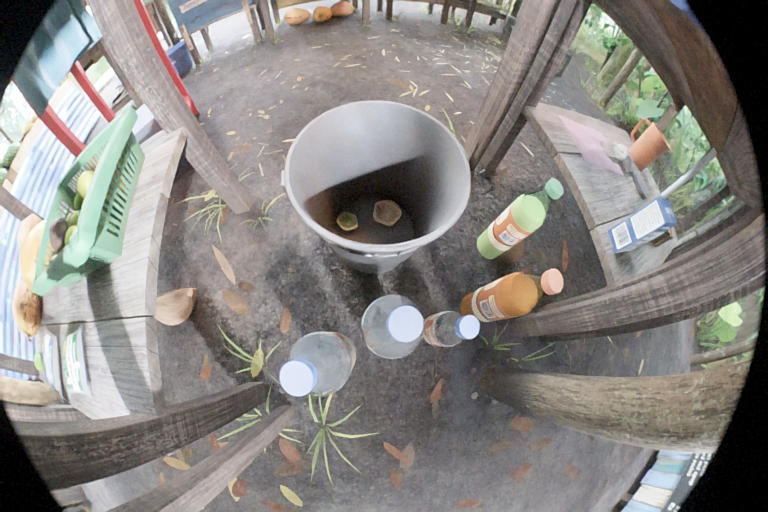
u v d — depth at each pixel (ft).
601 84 3.833
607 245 0.952
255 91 2.652
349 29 3.495
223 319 1.629
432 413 1.426
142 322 0.586
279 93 2.595
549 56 0.884
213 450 1.205
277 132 2.309
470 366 1.536
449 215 1.087
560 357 1.531
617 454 0.929
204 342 1.550
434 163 1.373
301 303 1.702
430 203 1.545
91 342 0.504
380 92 2.572
